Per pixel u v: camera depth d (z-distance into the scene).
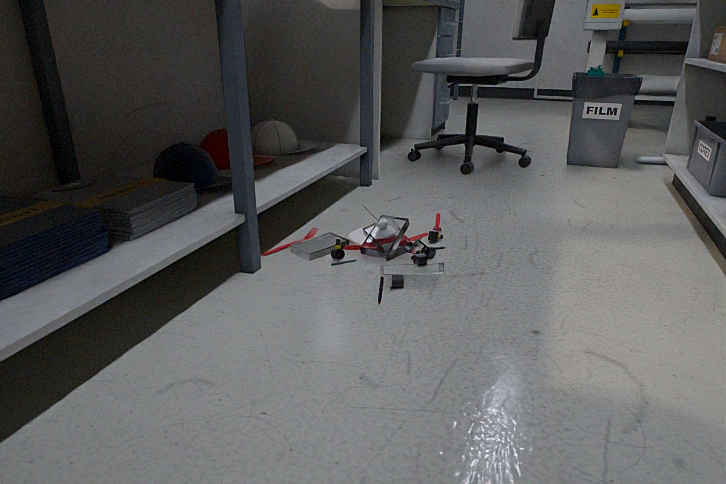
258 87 2.176
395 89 2.904
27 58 1.307
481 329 1.053
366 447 0.750
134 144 1.680
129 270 0.936
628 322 1.082
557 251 1.436
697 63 1.771
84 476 0.698
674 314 1.114
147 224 1.103
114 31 1.545
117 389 0.869
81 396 0.852
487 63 2.094
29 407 0.827
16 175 1.321
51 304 0.817
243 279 1.262
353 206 1.803
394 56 2.841
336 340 1.012
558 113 3.992
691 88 1.977
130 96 1.637
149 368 0.924
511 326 1.064
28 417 0.805
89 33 1.466
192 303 1.148
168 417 0.807
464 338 1.021
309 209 1.770
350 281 1.255
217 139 1.635
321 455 0.735
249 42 2.117
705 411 0.826
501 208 1.791
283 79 2.122
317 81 2.073
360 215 1.714
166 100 1.790
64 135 1.369
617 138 2.285
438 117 2.977
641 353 0.976
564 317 1.099
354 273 1.297
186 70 1.864
